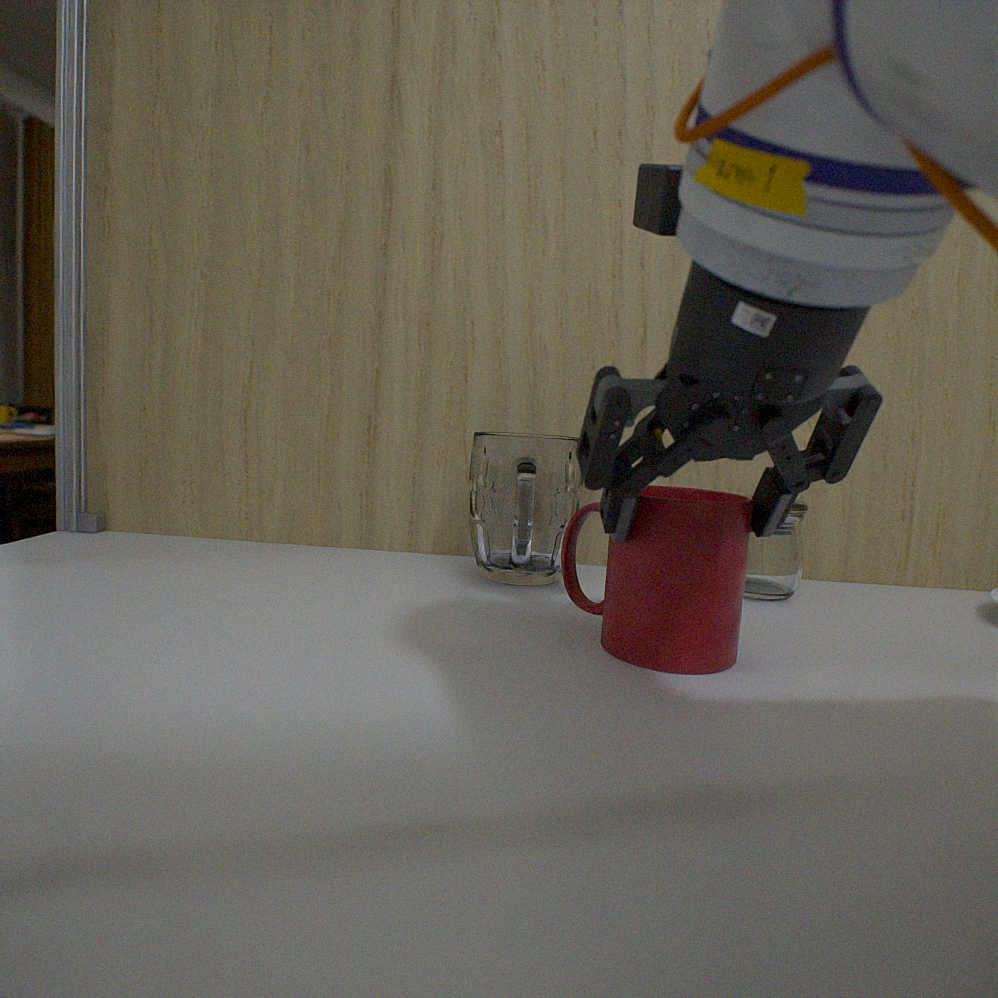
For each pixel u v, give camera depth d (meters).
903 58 0.148
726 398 0.318
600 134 0.611
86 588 0.475
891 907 0.199
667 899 0.199
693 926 0.188
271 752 0.270
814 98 0.204
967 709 0.352
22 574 0.500
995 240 0.187
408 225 0.629
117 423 0.664
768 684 0.373
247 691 0.325
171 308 0.649
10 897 0.182
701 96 0.247
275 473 0.661
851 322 0.267
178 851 0.206
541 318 0.632
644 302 0.625
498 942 0.179
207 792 0.239
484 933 0.182
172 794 0.236
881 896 0.204
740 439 0.337
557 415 0.641
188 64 0.622
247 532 0.669
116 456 0.668
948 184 0.186
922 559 0.638
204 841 0.212
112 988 0.156
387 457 0.654
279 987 0.160
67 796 0.230
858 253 0.229
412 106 0.617
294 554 0.623
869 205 0.218
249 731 0.286
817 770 0.280
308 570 0.567
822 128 0.207
